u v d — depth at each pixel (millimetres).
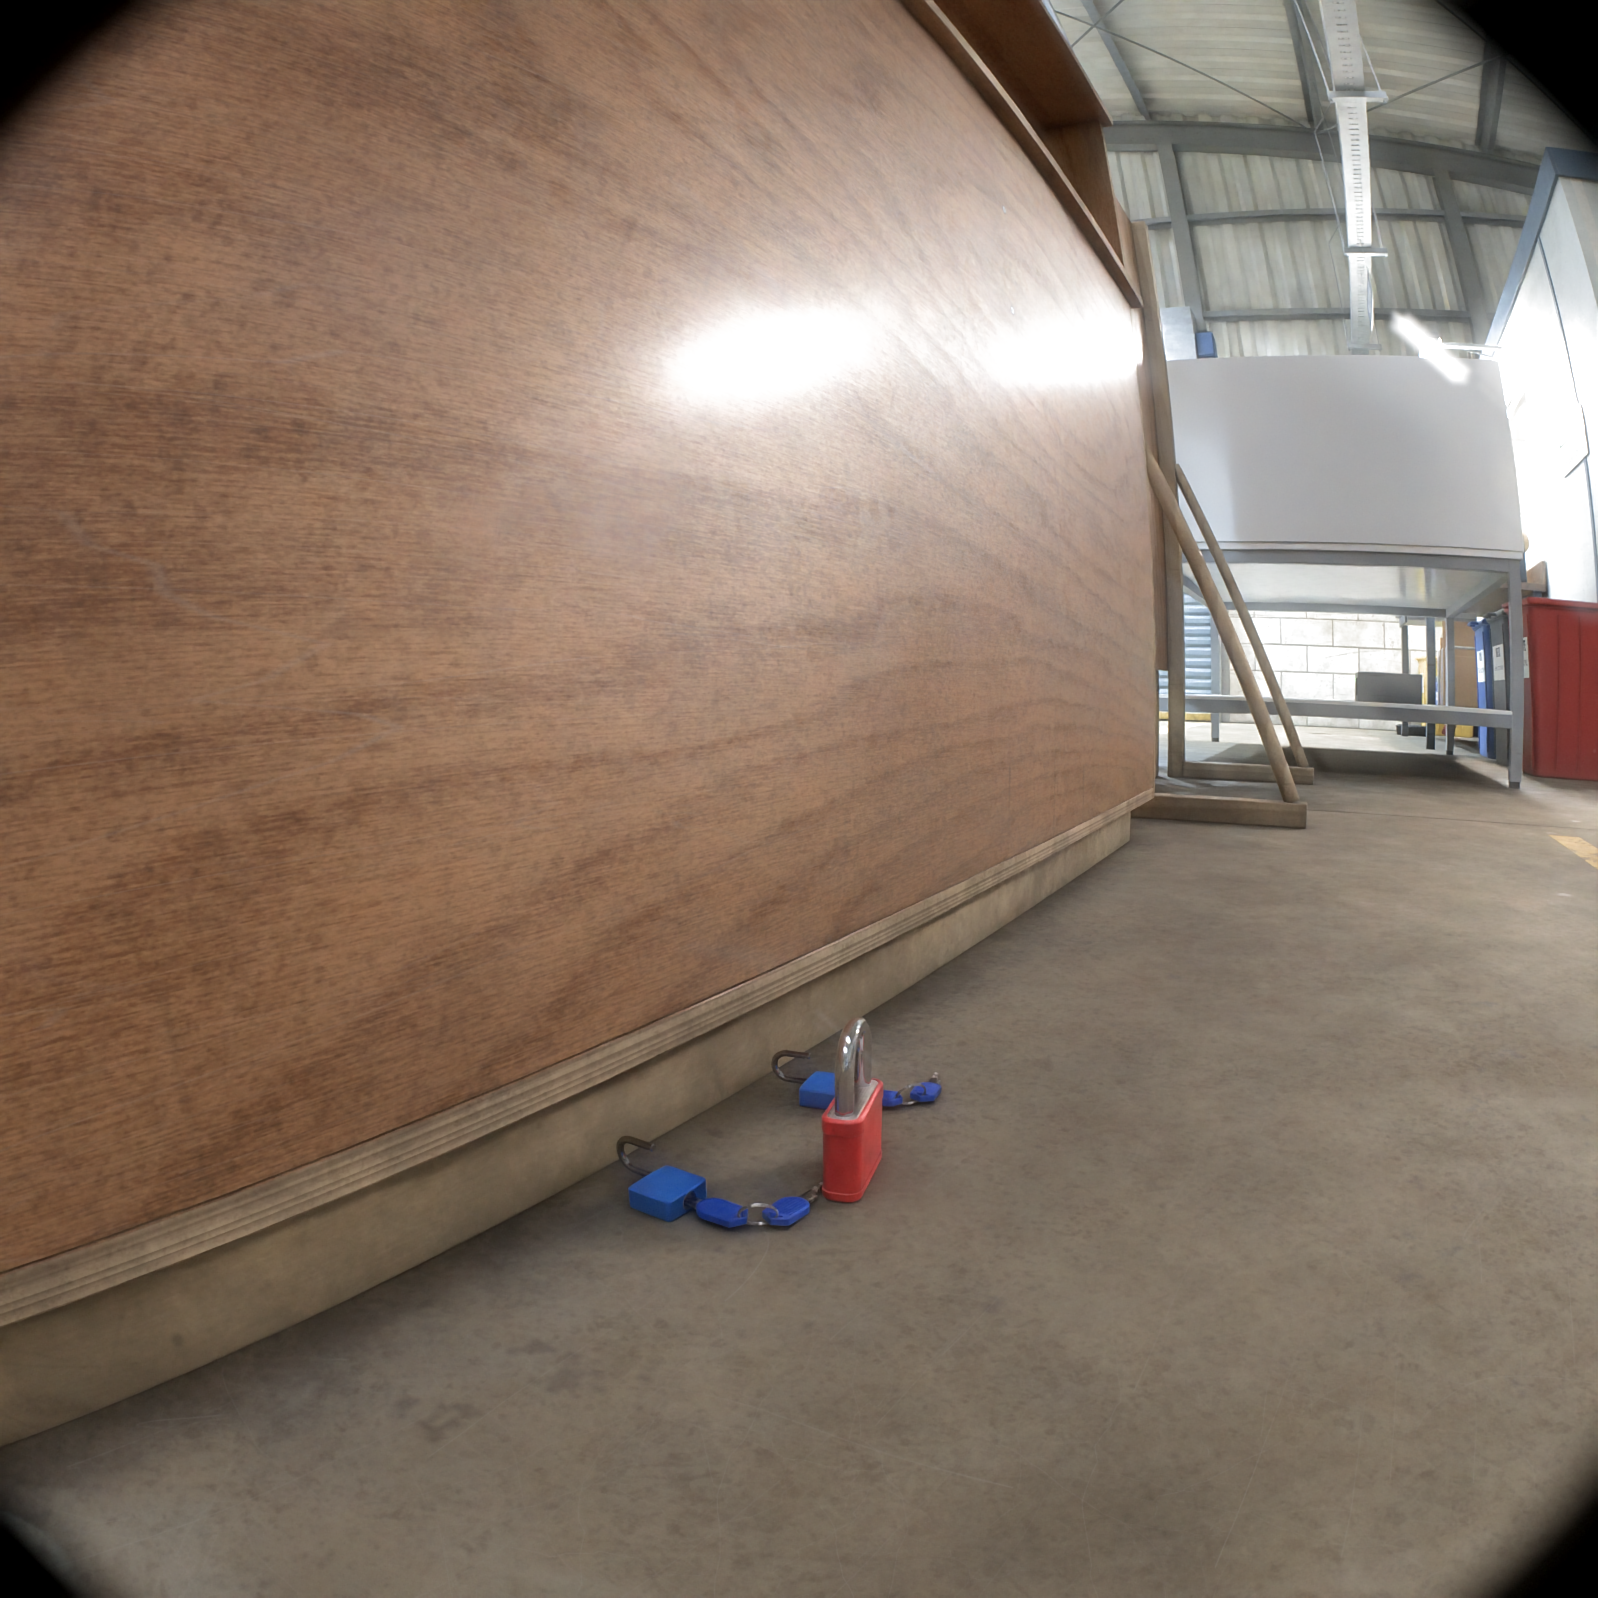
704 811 457
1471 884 1018
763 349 470
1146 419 2257
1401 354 5856
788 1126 512
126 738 220
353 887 294
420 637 311
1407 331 5753
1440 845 1313
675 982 446
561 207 336
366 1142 299
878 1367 301
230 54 190
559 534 363
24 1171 187
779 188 469
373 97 245
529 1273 360
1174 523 1595
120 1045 219
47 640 194
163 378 211
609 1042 409
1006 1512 222
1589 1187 320
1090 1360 293
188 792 239
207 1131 244
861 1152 425
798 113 479
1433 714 2319
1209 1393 262
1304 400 2370
